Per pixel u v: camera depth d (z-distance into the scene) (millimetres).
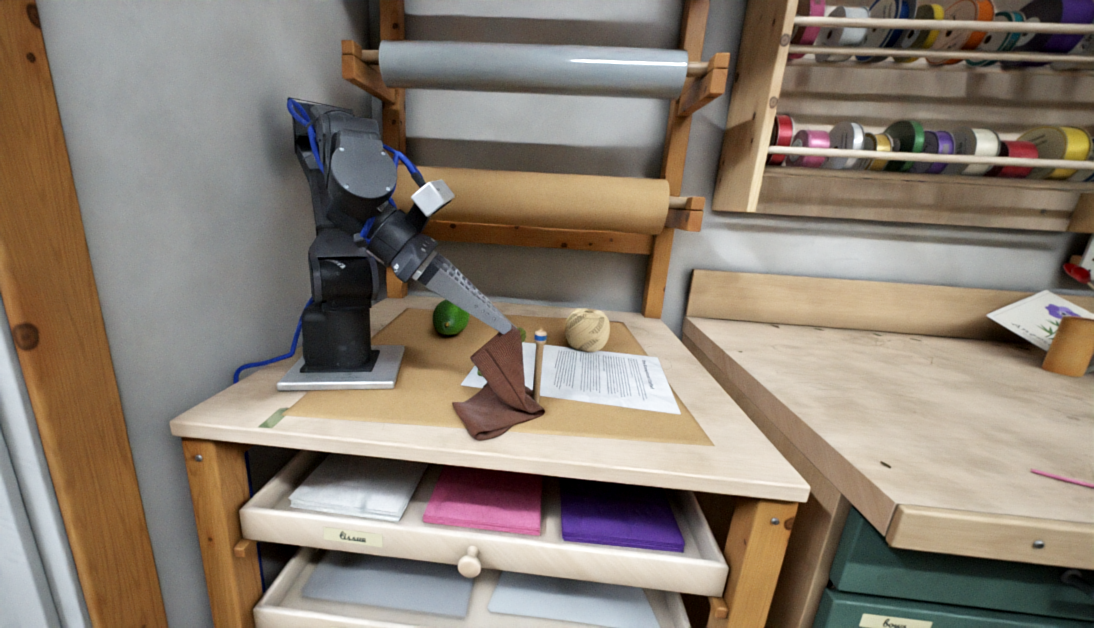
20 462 385
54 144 365
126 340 457
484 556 503
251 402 507
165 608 534
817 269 1004
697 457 449
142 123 455
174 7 481
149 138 464
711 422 526
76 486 404
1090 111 860
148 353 483
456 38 944
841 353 826
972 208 925
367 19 941
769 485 415
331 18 799
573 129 972
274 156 670
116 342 446
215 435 458
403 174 792
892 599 487
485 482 631
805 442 537
